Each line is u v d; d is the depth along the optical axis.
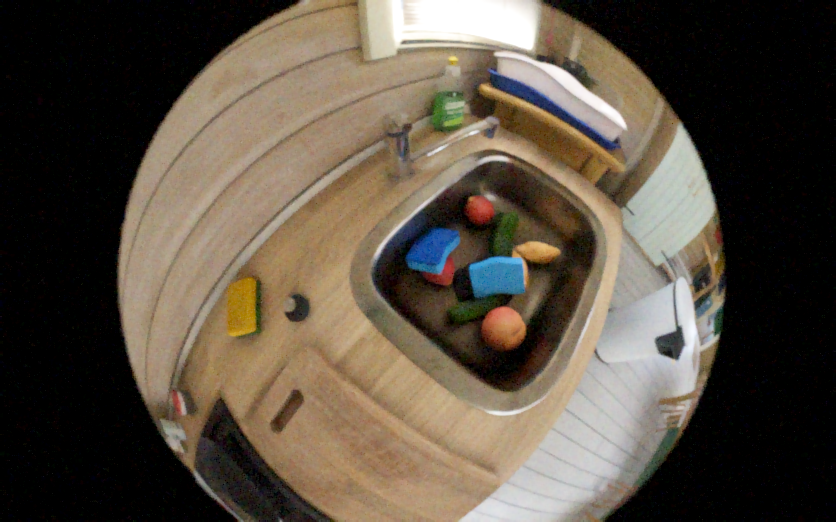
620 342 0.725
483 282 0.368
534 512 0.515
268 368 0.237
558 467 0.665
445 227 0.464
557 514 0.440
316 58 0.149
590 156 0.369
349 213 0.337
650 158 0.707
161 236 0.112
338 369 0.240
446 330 0.397
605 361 0.880
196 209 0.163
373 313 0.268
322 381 0.219
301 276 0.293
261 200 0.268
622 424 0.692
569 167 0.412
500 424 0.214
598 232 0.325
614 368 0.876
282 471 0.157
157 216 0.090
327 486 0.157
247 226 0.272
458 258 0.462
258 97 0.137
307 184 0.331
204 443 0.121
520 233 0.488
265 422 0.188
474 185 0.448
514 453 0.195
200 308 0.245
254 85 0.115
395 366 0.247
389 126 0.255
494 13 0.144
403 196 0.350
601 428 0.724
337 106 0.255
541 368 0.243
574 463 0.654
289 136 0.236
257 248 0.312
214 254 0.234
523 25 0.201
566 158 0.438
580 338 0.250
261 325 0.261
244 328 0.227
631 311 0.696
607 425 0.722
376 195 0.352
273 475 0.155
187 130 0.068
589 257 0.320
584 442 0.708
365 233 0.320
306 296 0.281
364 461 0.180
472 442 0.206
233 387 0.217
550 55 0.503
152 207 0.071
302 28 0.073
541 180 0.383
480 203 0.426
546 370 0.235
